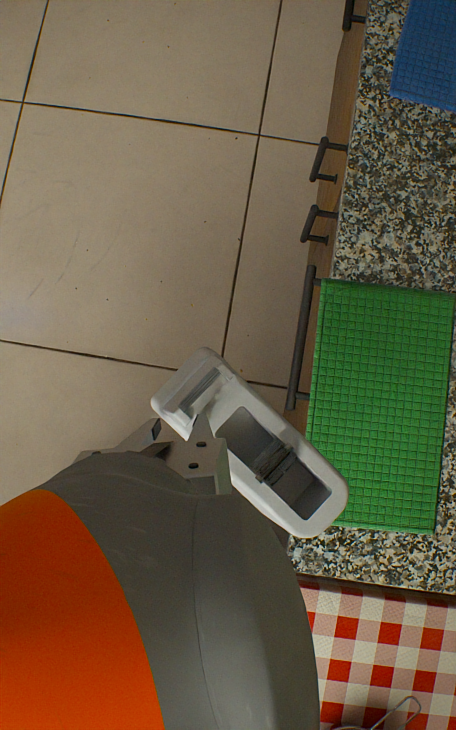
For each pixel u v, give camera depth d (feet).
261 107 5.786
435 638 3.013
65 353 5.619
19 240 5.701
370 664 3.005
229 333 5.624
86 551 0.984
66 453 5.550
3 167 5.757
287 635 1.015
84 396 5.588
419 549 2.636
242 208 5.712
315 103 5.787
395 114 2.784
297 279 5.658
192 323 5.633
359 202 2.753
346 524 2.639
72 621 0.925
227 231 5.696
